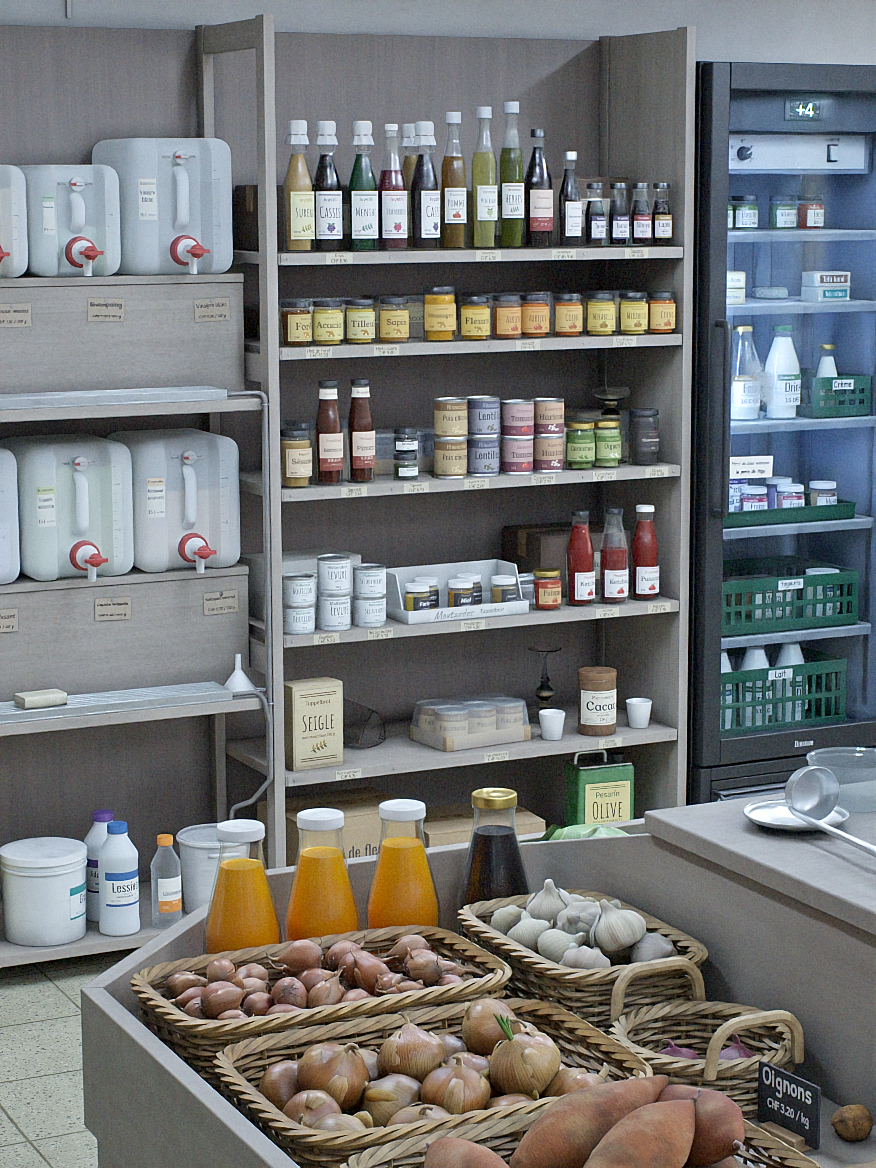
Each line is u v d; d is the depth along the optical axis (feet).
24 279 16.482
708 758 18.863
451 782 19.513
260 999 7.969
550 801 19.952
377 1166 6.757
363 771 17.696
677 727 18.876
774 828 8.349
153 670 17.315
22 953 16.735
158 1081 7.526
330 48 18.161
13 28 17.084
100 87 17.422
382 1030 7.839
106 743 18.154
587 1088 6.839
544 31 19.069
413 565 19.084
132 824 18.339
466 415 17.725
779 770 19.204
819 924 7.789
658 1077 6.894
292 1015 7.751
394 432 17.626
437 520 19.121
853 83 18.577
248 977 8.222
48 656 16.952
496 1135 6.932
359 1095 7.377
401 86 18.460
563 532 18.937
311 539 18.662
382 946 8.637
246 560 18.076
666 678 18.998
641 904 8.801
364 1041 7.795
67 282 16.618
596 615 18.386
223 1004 7.813
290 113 18.093
